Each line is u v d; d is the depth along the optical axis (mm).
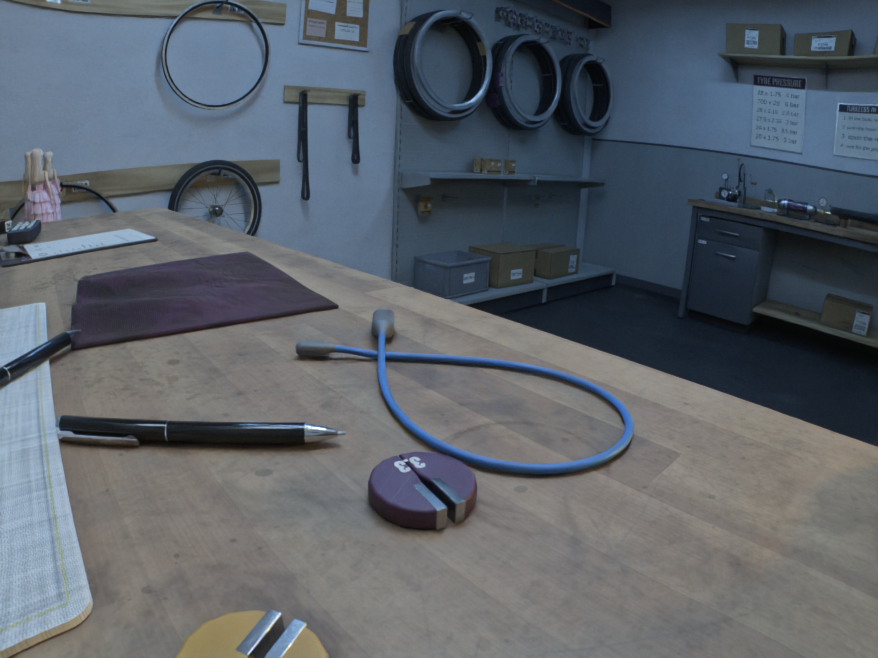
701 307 3530
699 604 137
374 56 2901
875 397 2330
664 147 4047
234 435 215
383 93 3018
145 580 136
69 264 555
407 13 2916
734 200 3183
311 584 147
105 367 284
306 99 2640
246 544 161
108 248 648
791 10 2961
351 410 259
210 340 340
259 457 213
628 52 4071
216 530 165
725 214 3246
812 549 154
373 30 2842
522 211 4084
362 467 212
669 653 120
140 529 158
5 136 1732
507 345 357
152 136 2204
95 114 1978
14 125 1744
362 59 2856
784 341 3239
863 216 2425
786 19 3004
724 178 3516
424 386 290
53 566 128
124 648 110
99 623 116
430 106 3031
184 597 133
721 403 277
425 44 3072
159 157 2259
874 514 169
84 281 410
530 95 3823
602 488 202
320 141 2835
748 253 3192
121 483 181
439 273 3230
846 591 133
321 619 133
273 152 2666
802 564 147
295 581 147
